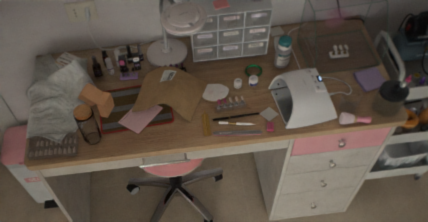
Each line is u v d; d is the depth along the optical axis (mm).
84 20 1564
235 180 2225
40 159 1421
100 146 1430
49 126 1489
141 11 1564
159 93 1441
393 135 1721
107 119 1485
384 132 1485
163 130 1445
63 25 1583
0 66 1723
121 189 2248
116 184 2267
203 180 2239
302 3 1602
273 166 1790
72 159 1411
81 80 1476
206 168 2277
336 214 2082
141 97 1509
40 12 1527
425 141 1964
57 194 1662
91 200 2227
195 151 1473
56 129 1479
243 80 1537
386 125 1401
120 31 1632
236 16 1435
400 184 2141
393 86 1339
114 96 1539
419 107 1860
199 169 2277
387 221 2043
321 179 1735
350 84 1489
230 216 2119
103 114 1478
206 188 2213
